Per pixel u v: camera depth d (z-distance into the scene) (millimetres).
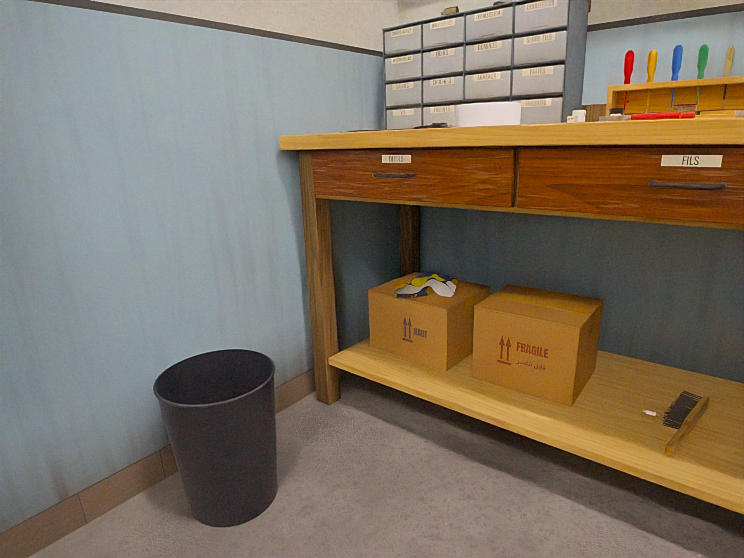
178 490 1179
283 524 1064
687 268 1298
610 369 1357
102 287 1030
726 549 945
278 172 1364
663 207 791
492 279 1695
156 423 1183
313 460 1279
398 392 1609
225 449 985
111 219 1022
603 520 1038
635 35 1239
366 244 1734
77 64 922
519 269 1620
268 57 1274
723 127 693
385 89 1567
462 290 1476
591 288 1480
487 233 1663
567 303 1274
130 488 1150
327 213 1394
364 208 1693
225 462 996
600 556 948
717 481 903
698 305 1302
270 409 1060
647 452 998
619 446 1022
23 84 858
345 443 1347
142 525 1070
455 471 1217
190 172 1151
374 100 1643
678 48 1111
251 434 1011
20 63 848
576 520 1042
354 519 1072
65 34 897
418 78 1479
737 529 991
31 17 849
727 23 1112
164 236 1124
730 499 856
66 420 1011
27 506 972
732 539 967
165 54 1056
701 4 1134
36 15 855
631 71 1190
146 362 1137
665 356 1389
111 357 1069
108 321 1051
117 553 994
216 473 1001
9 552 954
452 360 1398
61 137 922
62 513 1029
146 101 1040
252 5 1209
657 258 1340
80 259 985
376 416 1474
